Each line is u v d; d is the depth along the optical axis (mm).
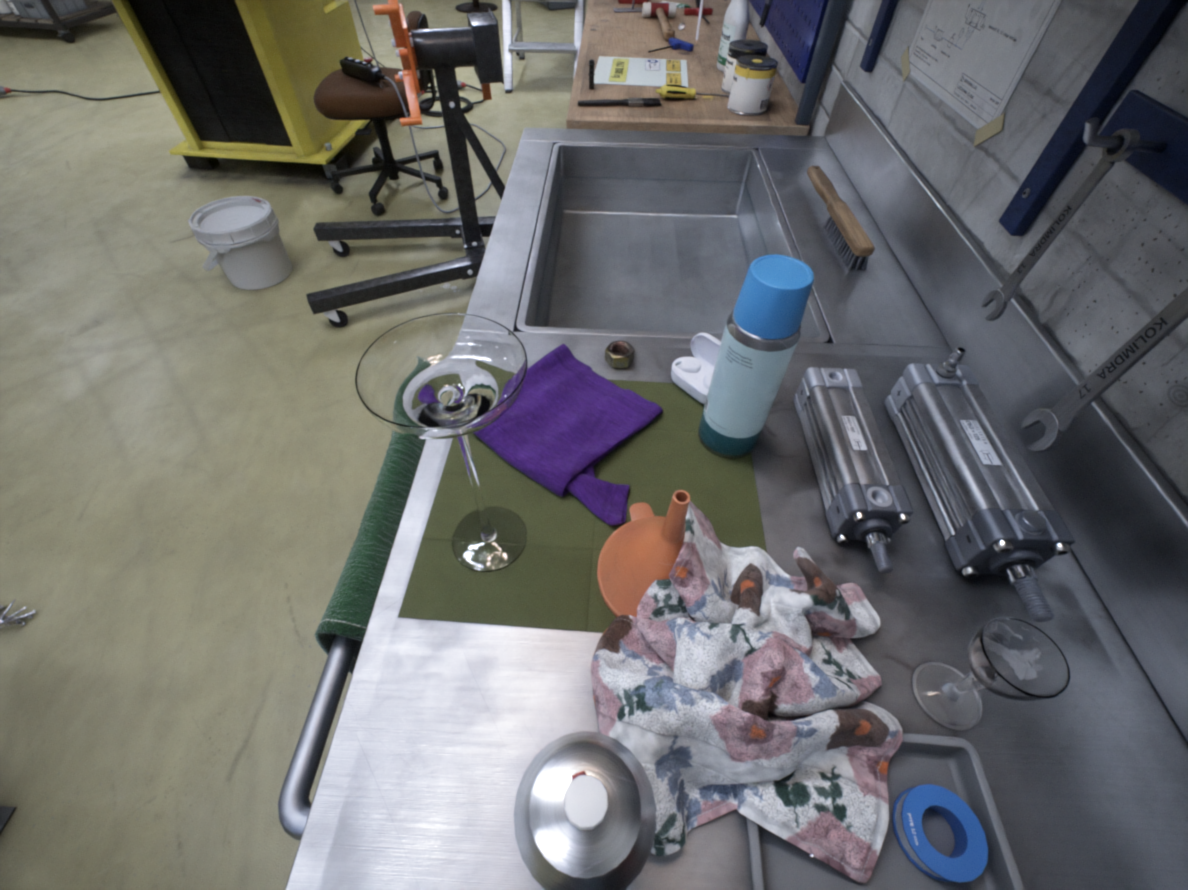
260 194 2771
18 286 2229
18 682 1235
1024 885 340
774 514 516
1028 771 380
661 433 580
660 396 616
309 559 1444
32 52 4253
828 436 516
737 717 330
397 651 429
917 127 799
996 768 381
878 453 498
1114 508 454
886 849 348
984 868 342
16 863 1026
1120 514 449
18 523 1505
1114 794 372
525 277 777
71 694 1220
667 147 1070
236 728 1179
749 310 431
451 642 434
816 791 350
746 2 1326
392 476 599
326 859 344
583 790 209
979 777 359
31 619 1330
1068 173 532
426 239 2505
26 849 1040
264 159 2773
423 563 478
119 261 2357
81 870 1021
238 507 1547
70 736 1166
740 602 409
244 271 2158
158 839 1052
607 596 450
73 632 1310
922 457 540
